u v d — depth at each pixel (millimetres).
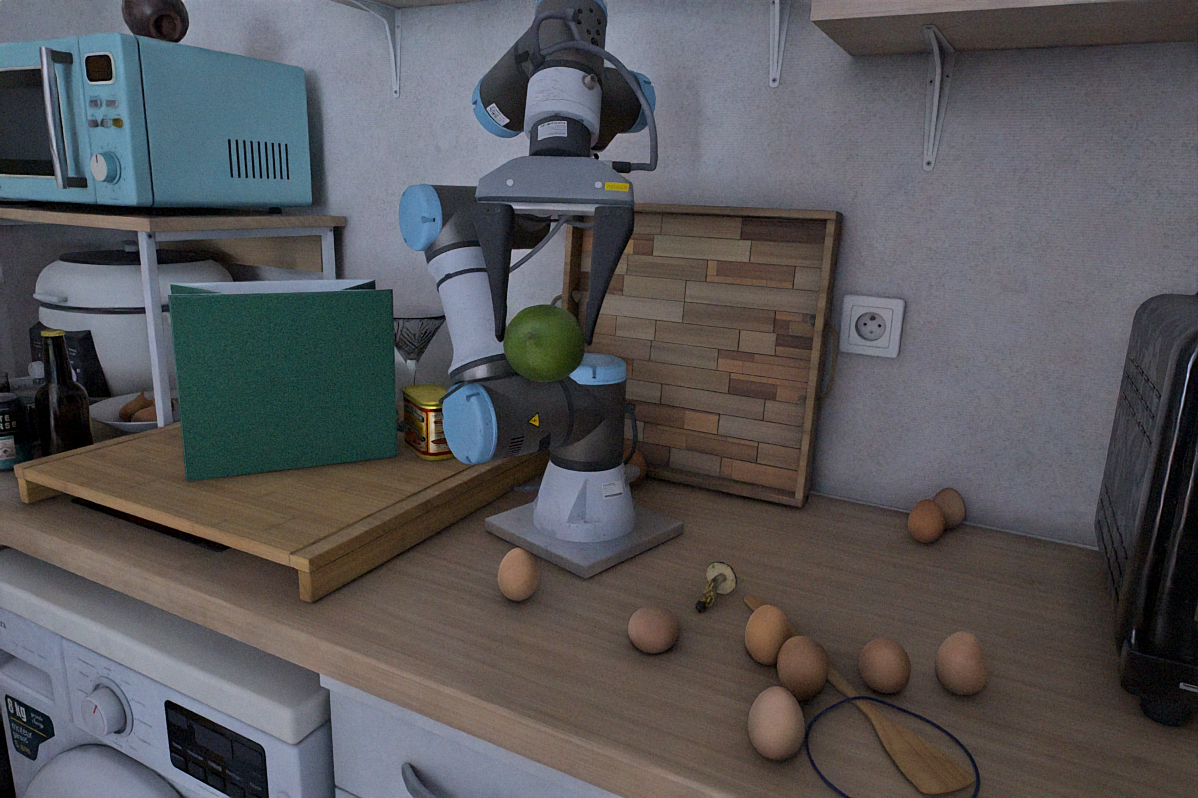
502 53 1243
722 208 1086
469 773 702
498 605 809
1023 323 982
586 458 920
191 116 1191
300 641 751
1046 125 931
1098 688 705
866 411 1092
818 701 673
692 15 1095
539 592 838
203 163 1219
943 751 617
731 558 933
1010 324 989
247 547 823
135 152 1124
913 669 724
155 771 931
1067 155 927
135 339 1341
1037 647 767
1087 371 961
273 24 1448
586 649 737
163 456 1055
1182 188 884
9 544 977
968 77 958
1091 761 611
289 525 858
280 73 1320
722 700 670
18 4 1391
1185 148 876
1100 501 901
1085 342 956
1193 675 635
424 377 1447
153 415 1263
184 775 851
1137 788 584
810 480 1112
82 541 918
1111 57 890
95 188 1178
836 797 565
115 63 1096
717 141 1114
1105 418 962
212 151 1230
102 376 1349
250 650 838
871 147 1023
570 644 744
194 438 960
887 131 1011
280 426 1002
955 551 972
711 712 654
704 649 744
